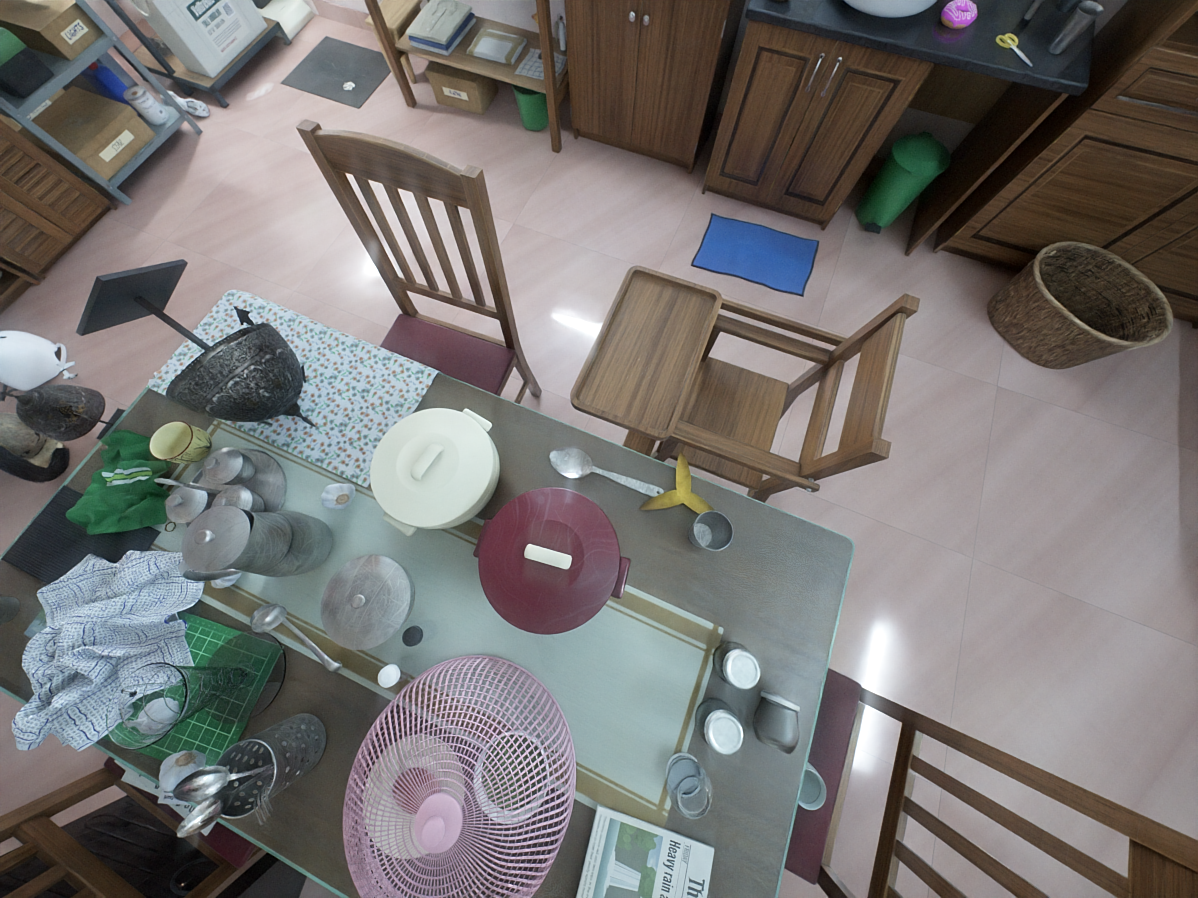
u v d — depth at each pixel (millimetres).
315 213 2046
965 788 718
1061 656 1400
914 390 1713
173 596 766
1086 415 1670
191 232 2014
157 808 941
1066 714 1348
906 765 821
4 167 1710
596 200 2055
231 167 2147
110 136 1941
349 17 2458
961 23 1295
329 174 918
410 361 915
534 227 2005
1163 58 1184
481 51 1992
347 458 848
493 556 641
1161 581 1472
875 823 1263
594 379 905
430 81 2183
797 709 653
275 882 1078
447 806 553
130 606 736
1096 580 1475
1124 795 1280
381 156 828
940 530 1534
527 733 614
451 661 721
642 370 911
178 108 2108
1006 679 1380
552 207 2044
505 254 1956
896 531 1534
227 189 2100
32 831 805
